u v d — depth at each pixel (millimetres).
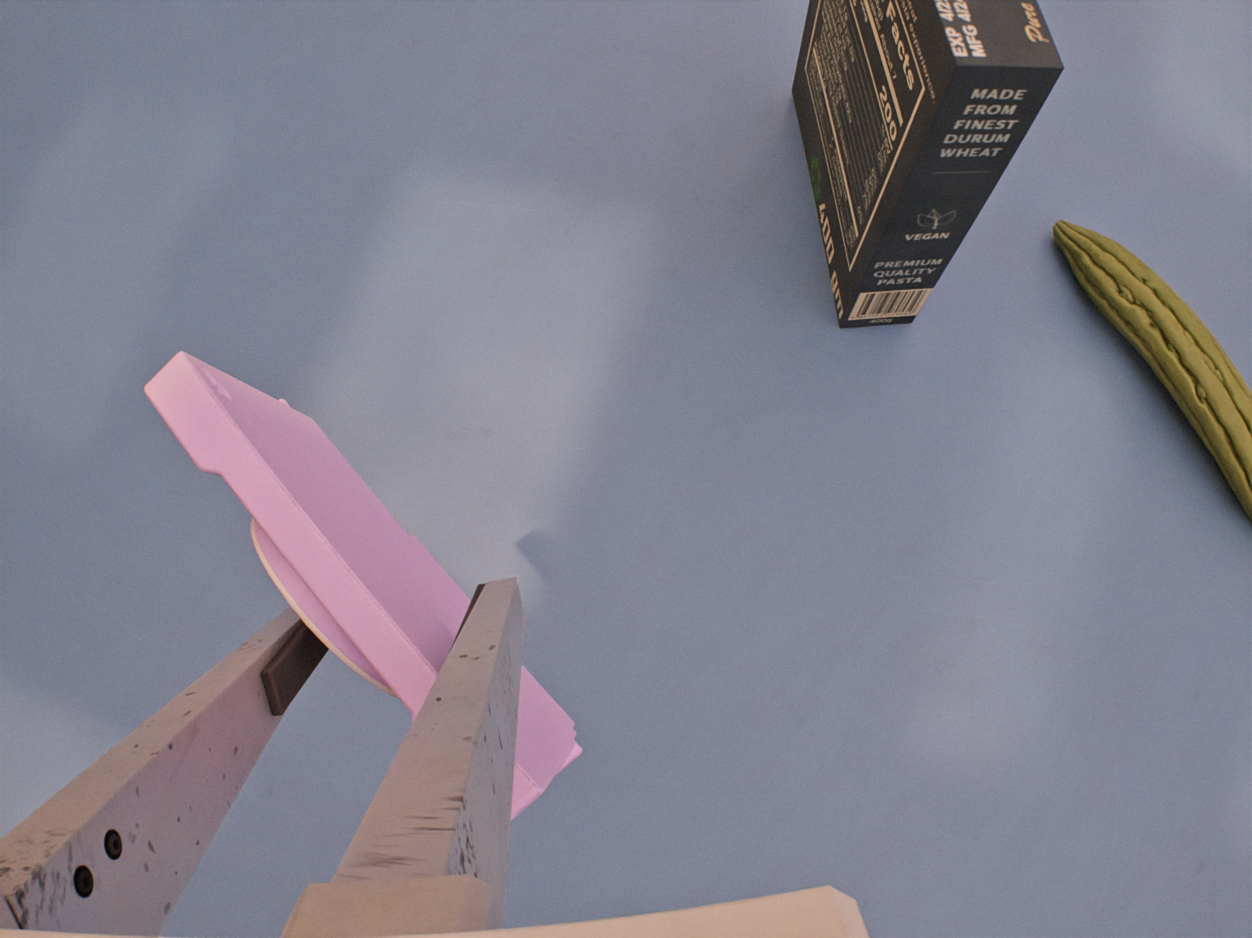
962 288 425
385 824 84
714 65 461
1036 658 380
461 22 473
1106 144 447
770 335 421
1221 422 374
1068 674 378
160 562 400
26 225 451
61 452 416
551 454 409
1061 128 449
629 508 402
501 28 471
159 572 399
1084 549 392
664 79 459
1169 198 438
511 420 413
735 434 409
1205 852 353
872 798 368
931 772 370
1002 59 238
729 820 367
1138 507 396
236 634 391
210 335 429
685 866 363
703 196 440
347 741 379
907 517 398
